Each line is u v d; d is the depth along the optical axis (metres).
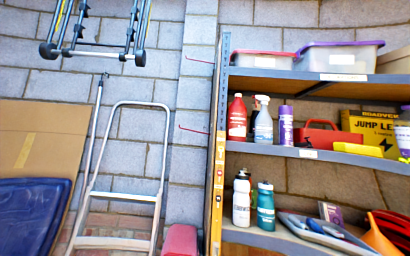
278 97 1.461
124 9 1.662
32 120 1.493
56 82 1.566
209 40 1.466
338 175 1.358
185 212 1.256
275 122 1.437
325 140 1.176
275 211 1.244
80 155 1.416
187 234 1.103
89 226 1.364
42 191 1.258
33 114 1.505
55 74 1.579
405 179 1.352
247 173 1.122
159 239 1.329
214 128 1.005
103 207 1.381
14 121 1.497
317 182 1.354
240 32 1.580
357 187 1.345
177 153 1.324
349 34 1.536
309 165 1.375
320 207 1.204
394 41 1.511
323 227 1.066
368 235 1.070
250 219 1.062
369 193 1.339
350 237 1.036
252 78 1.194
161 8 1.650
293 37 1.552
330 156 0.955
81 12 1.254
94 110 1.511
